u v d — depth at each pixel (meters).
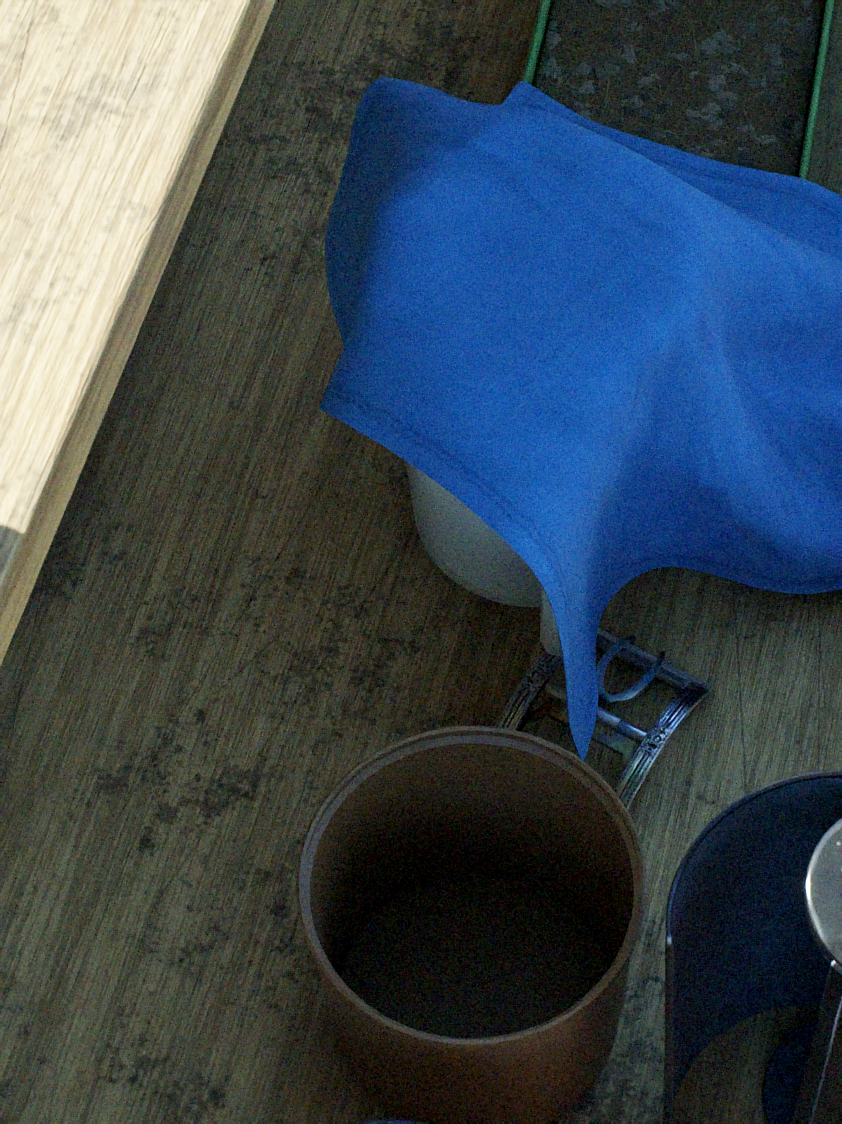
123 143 0.641
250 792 0.953
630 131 1.065
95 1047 0.902
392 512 1.018
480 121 0.919
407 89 0.950
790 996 0.893
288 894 0.931
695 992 0.842
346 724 0.967
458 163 0.907
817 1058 0.784
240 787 0.955
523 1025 0.896
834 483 0.968
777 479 0.949
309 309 1.074
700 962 0.827
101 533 1.017
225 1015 0.906
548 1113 0.871
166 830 0.946
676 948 0.781
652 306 0.868
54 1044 0.903
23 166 0.638
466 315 0.871
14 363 0.606
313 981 0.912
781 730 0.960
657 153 1.056
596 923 0.903
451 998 0.903
